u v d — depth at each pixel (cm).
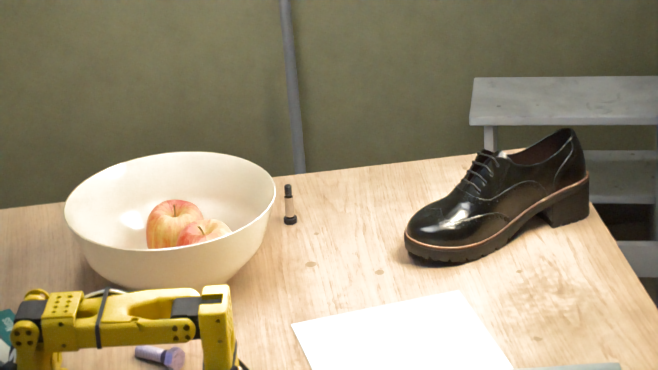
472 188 197.7
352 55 336.3
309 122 341.0
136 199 204.7
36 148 334.7
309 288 193.7
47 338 137.0
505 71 342.7
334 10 331.8
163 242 197.3
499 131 348.1
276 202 215.2
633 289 189.1
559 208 203.0
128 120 335.1
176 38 329.4
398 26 335.2
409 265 197.3
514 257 197.6
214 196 205.3
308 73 336.6
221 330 136.7
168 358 178.0
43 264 203.5
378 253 200.6
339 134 343.1
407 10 334.1
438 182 217.7
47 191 338.8
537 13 338.5
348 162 346.0
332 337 182.9
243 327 186.5
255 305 190.8
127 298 140.5
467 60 340.5
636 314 184.0
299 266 198.8
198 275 185.8
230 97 336.2
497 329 182.7
